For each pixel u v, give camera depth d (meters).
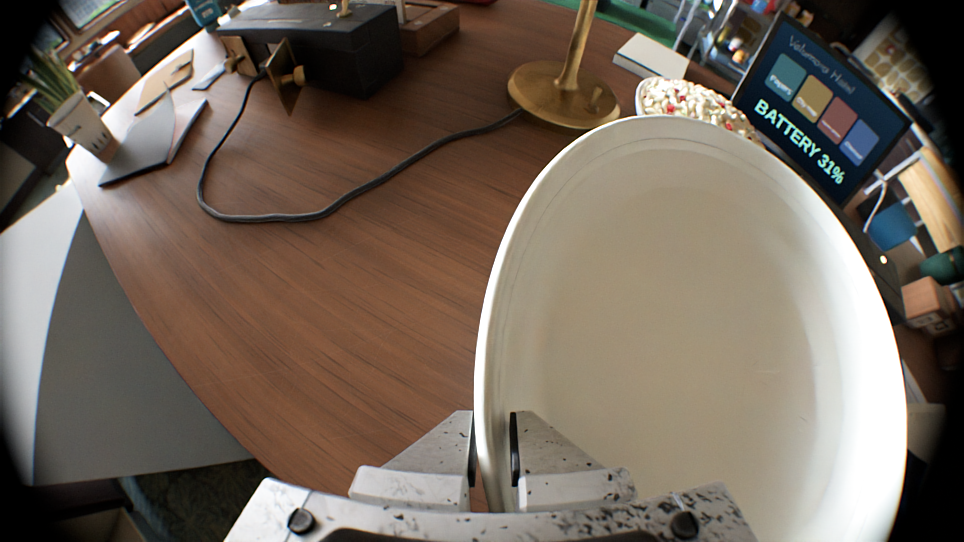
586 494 0.062
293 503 0.050
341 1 0.360
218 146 0.290
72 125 0.246
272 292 0.227
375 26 0.257
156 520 0.697
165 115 0.303
